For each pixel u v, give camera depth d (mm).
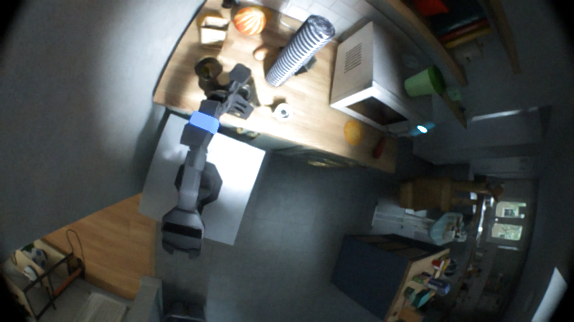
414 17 396
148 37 378
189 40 587
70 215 201
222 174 813
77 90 183
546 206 732
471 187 1430
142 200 661
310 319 1725
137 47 347
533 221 1241
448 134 1969
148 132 665
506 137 1140
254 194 1579
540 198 1091
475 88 759
